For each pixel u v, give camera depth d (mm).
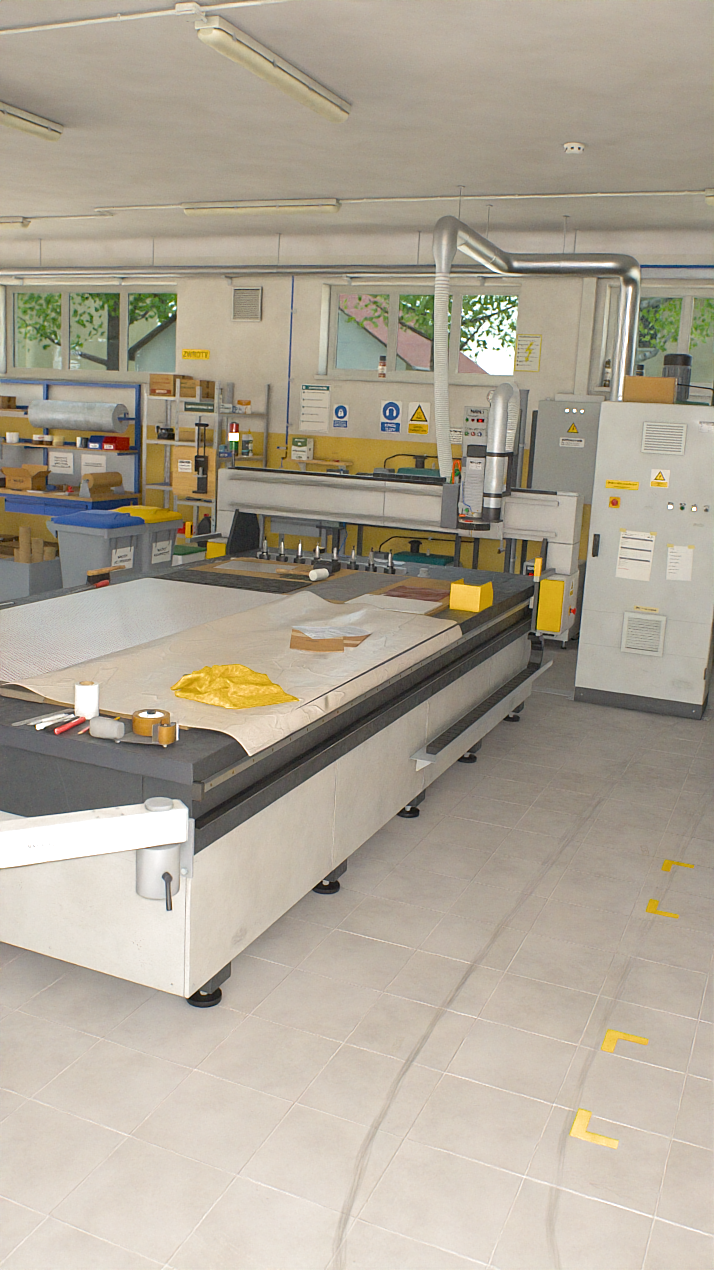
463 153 6058
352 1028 3130
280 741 3287
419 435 9277
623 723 6453
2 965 3368
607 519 6618
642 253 8310
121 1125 2653
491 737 6039
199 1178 2484
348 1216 2392
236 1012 3181
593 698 6858
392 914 3856
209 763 2937
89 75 4909
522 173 6479
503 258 7747
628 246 8341
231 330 9831
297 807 3553
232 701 3327
